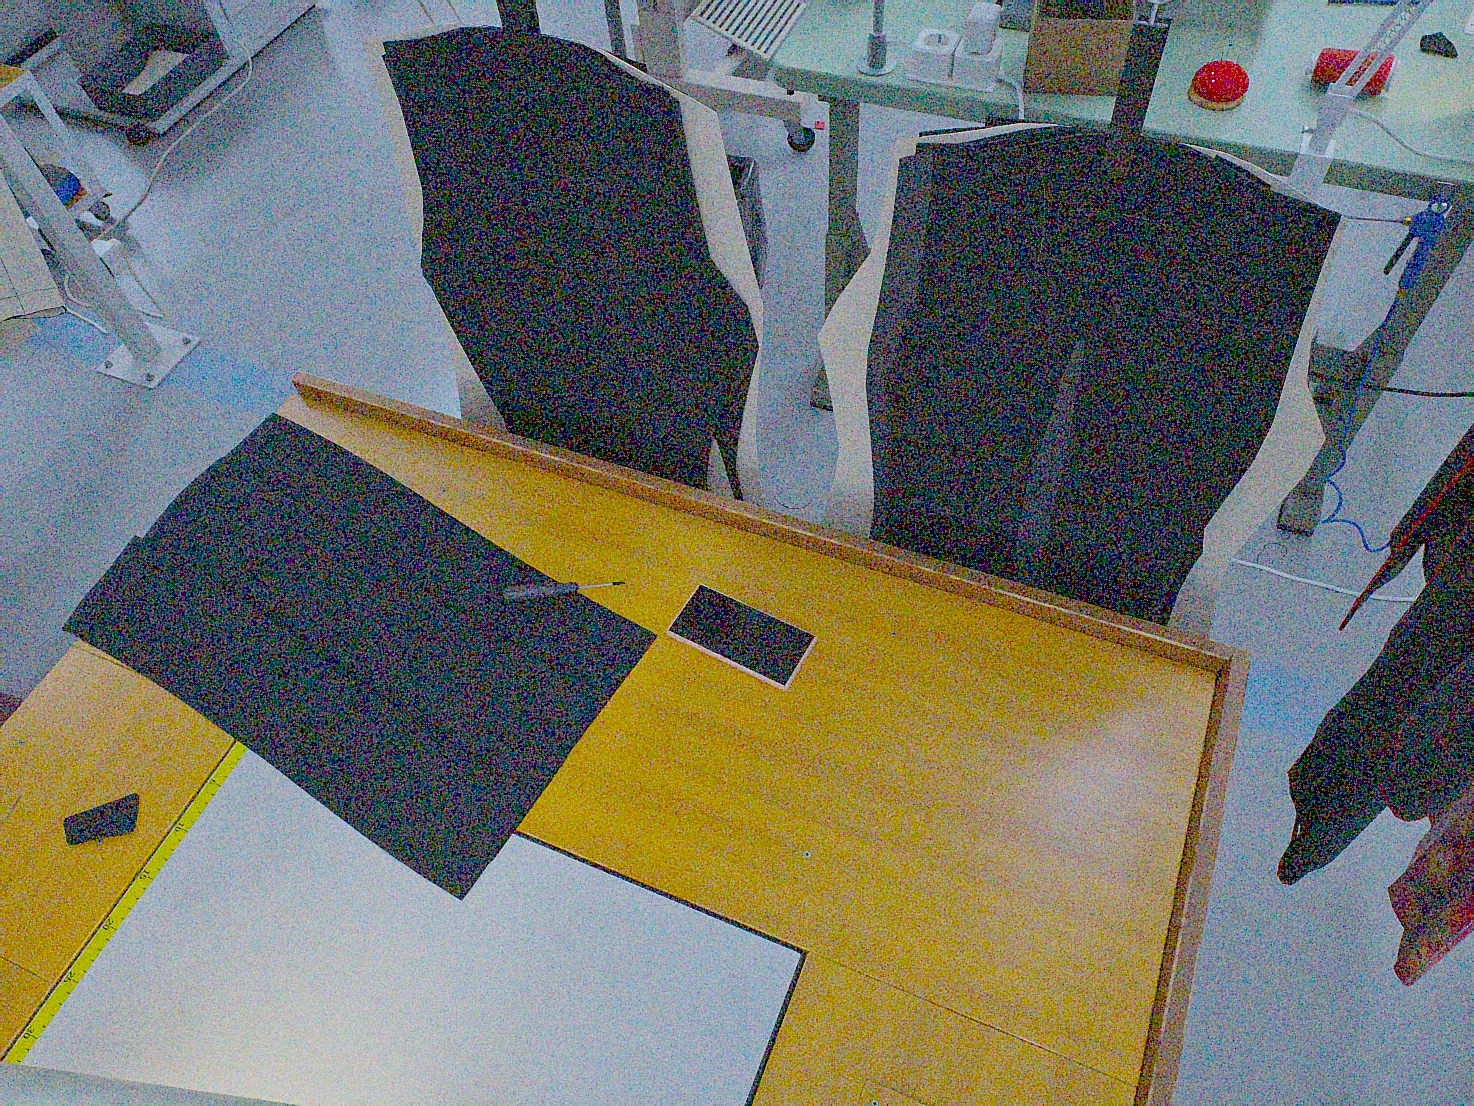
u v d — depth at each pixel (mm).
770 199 2762
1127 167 780
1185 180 768
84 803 1044
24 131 3197
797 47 1738
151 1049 907
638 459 1331
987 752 1010
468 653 1102
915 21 1759
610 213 1010
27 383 2553
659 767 1024
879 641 1087
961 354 964
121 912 977
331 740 1057
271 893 978
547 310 1162
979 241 860
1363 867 1685
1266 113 1551
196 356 2566
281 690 1093
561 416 1312
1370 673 901
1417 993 1575
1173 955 861
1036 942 907
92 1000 934
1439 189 1451
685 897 950
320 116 3133
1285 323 819
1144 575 1113
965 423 1032
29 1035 920
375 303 2633
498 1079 874
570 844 986
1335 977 1596
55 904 987
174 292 2712
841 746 1023
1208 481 975
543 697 1066
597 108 925
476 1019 903
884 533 1255
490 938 941
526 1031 894
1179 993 839
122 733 1086
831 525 1279
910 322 971
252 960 944
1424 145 1484
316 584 1169
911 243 901
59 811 1041
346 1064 889
